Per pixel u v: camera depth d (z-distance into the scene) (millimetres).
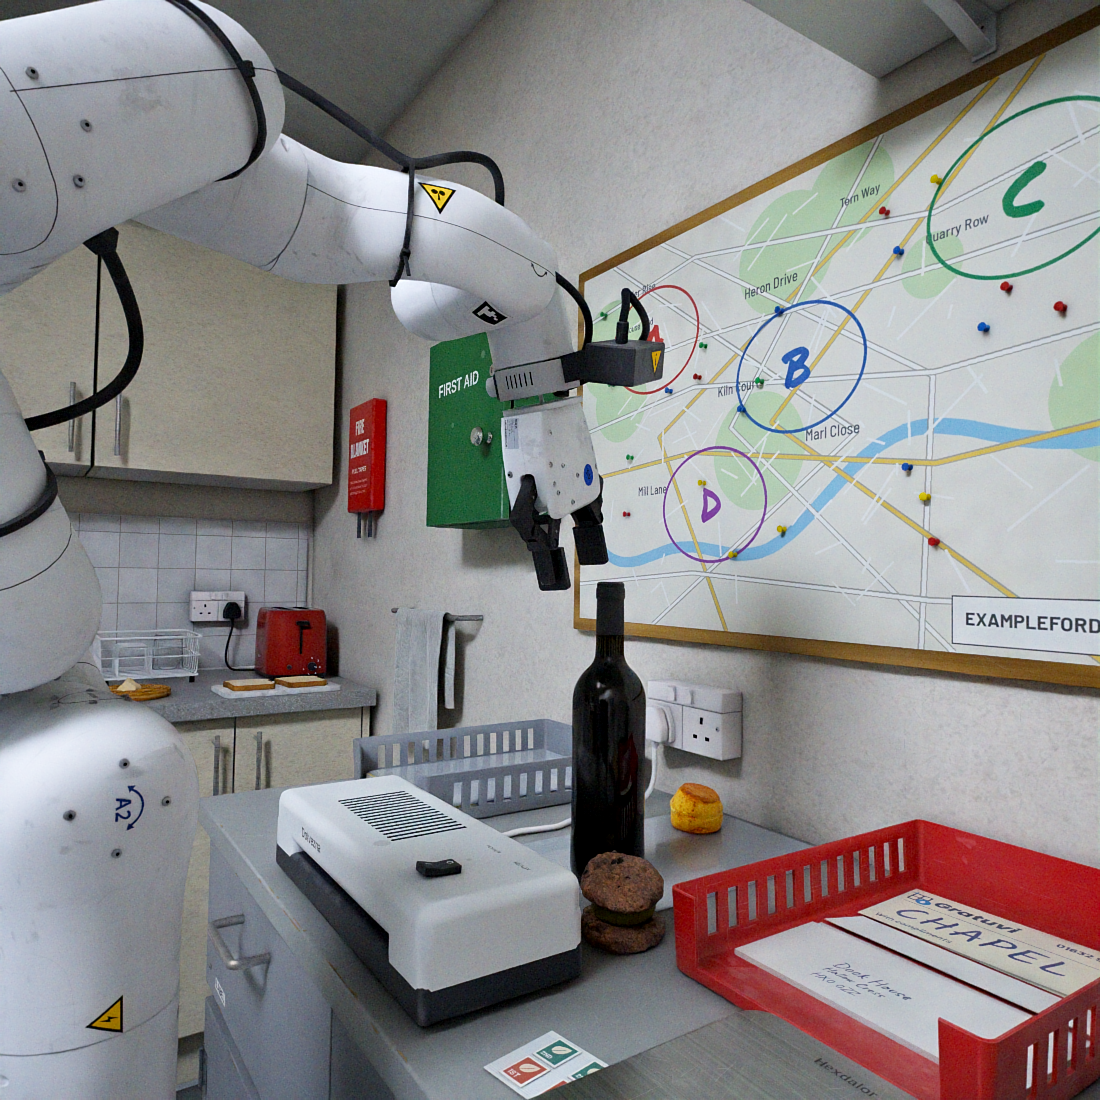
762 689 1018
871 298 886
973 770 792
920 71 864
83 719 396
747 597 1022
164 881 412
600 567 1281
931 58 854
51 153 333
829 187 938
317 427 2296
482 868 615
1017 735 759
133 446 2033
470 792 1003
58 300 1949
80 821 377
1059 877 715
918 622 828
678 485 1136
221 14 409
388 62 1877
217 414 2146
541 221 1494
